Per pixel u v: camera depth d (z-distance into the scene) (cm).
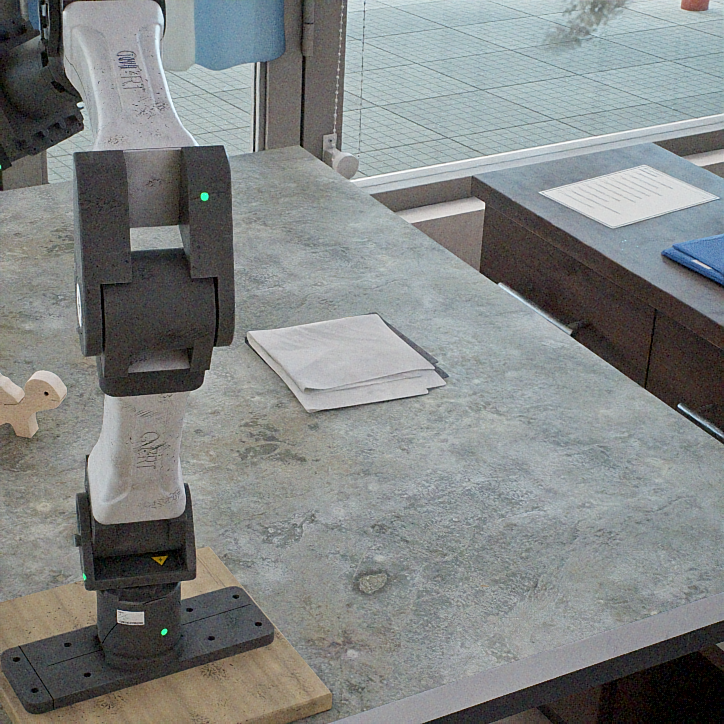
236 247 199.4
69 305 183.8
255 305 185.8
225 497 151.0
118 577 122.7
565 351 179.3
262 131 258.4
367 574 141.5
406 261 198.0
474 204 281.7
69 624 131.0
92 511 120.5
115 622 123.7
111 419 111.0
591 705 245.8
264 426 162.5
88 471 121.3
